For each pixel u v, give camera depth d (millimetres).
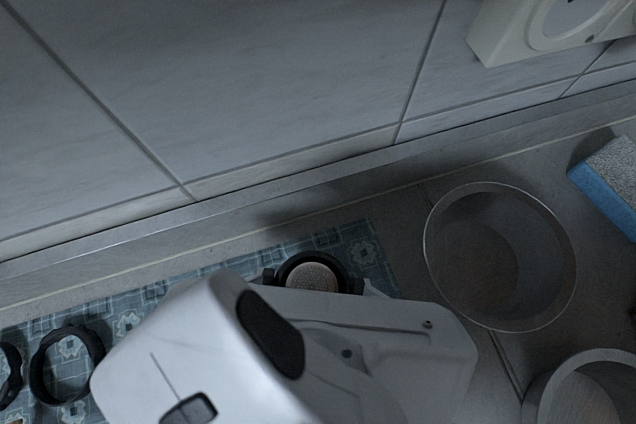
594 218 328
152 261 325
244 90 178
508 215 303
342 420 86
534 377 274
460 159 330
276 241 331
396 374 150
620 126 373
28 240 247
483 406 267
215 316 85
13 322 307
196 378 86
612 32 180
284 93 190
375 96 219
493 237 322
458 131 292
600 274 306
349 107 222
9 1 101
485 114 294
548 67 250
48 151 171
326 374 100
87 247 260
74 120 158
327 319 184
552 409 261
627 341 281
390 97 226
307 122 223
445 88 236
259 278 244
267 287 212
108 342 296
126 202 244
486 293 302
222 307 86
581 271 308
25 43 116
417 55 194
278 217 322
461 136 289
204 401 85
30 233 239
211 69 158
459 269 311
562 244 266
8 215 209
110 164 198
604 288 300
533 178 349
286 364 89
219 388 85
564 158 358
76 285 317
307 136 239
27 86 132
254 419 84
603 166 304
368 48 177
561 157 358
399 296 305
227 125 200
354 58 181
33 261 257
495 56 171
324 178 277
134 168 209
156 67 146
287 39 155
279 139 232
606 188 309
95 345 282
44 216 225
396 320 190
